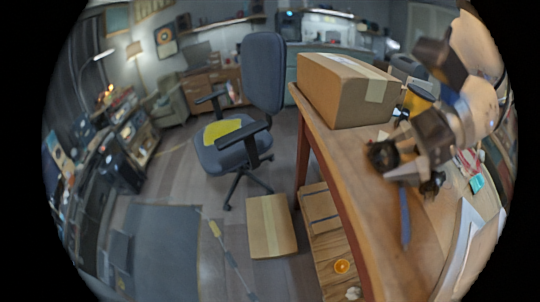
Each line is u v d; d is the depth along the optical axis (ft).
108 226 2.119
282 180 3.915
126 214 2.734
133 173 3.248
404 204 0.450
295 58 4.968
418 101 0.804
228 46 5.638
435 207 0.409
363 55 4.856
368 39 5.912
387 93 0.742
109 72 2.750
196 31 4.719
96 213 1.799
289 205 3.372
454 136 0.271
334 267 1.502
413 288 0.185
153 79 5.596
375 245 0.384
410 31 3.981
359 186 0.583
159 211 3.080
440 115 0.364
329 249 1.798
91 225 1.303
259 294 1.844
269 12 4.816
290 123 5.803
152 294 1.195
